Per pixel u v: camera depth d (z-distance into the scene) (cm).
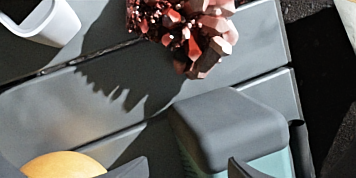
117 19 25.4
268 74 30.4
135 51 26.3
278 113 20.7
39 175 21.2
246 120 20.4
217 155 19.4
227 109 22.7
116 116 27.2
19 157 26.0
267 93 30.2
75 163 22.5
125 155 28.2
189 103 25.8
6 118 25.1
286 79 30.4
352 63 119.8
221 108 23.2
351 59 119.3
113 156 27.9
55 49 24.8
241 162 12.4
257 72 29.4
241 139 19.7
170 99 28.0
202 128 20.7
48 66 25.0
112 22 25.3
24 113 25.3
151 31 23.6
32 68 24.7
